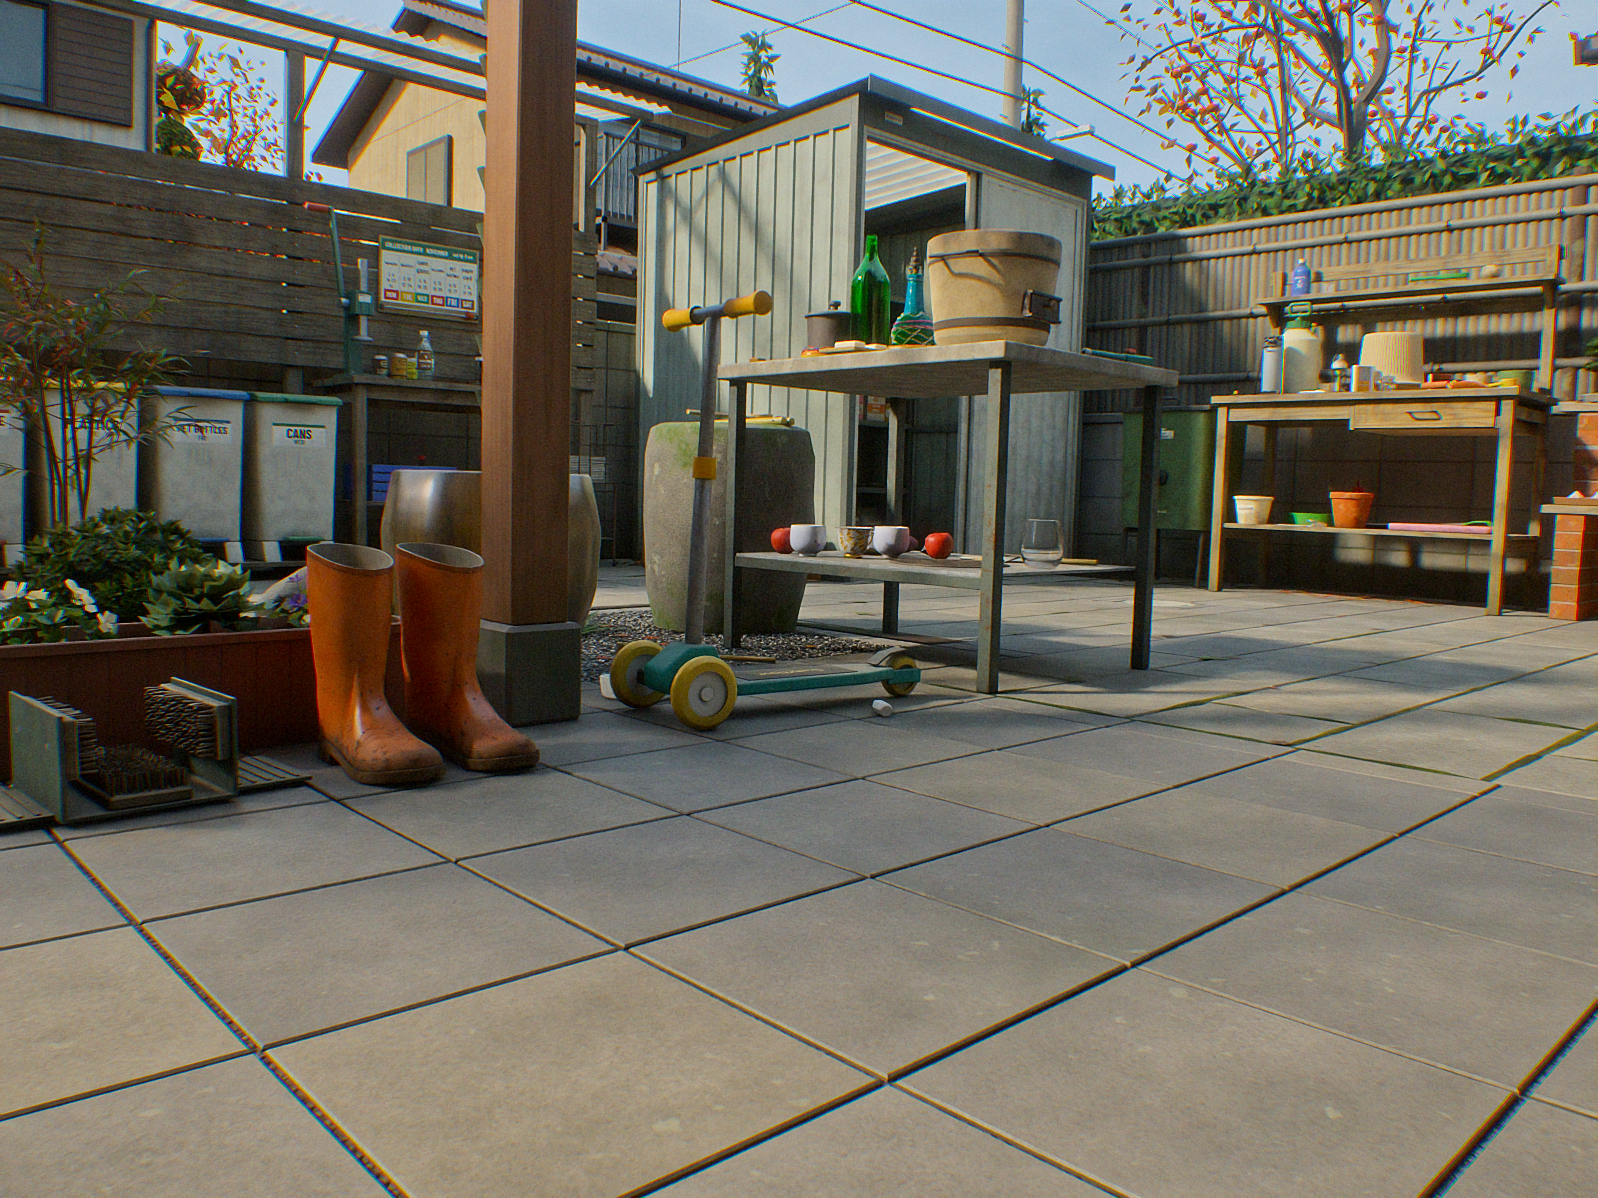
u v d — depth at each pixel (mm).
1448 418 4520
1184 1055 826
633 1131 711
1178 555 6124
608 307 12497
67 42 12222
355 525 4817
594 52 18900
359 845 1256
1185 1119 738
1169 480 5494
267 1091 739
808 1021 869
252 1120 704
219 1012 856
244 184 4763
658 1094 757
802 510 3277
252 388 5066
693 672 1883
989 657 2344
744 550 3161
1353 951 1027
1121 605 4431
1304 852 1324
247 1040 815
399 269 5236
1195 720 2124
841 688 2368
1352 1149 704
